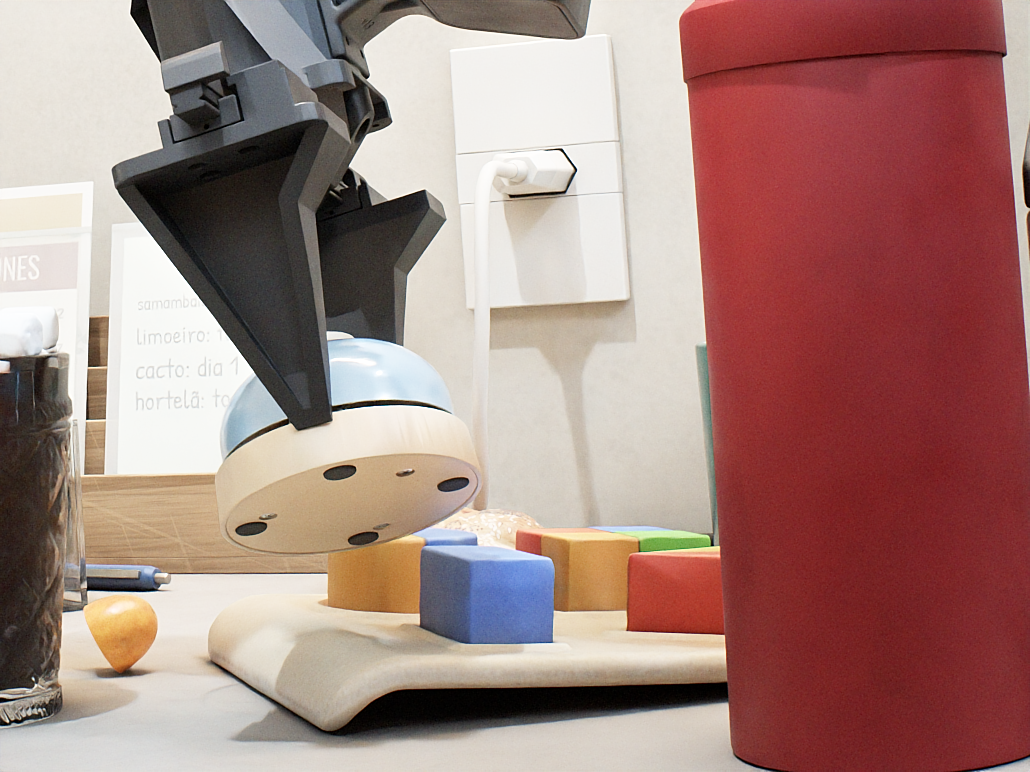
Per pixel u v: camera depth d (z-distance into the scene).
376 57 1.095
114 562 1.039
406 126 1.086
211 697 0.694
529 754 0.577
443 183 1.076
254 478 0.624
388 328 0.697
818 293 0.529
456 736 0.608
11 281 1.105
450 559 0.663
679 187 1.027
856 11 0.530
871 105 0.529
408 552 0.723
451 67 1.069
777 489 0.534
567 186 1.044
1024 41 0.966
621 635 0.671
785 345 0.534
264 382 0.623
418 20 1.087
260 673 0.690
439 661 0.616
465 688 0.682
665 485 1.020
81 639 0.835
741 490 0.545
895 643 0.516
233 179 0.635
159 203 0.639
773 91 0.539
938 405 0.521
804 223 0.532
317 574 0.994
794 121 0.535
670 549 0.736
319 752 0.598
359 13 0.675
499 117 1.057
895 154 0.527
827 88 0.532
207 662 0.764
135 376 1.063
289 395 0.621
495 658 0.619
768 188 0.539
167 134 0.618
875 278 0.525
